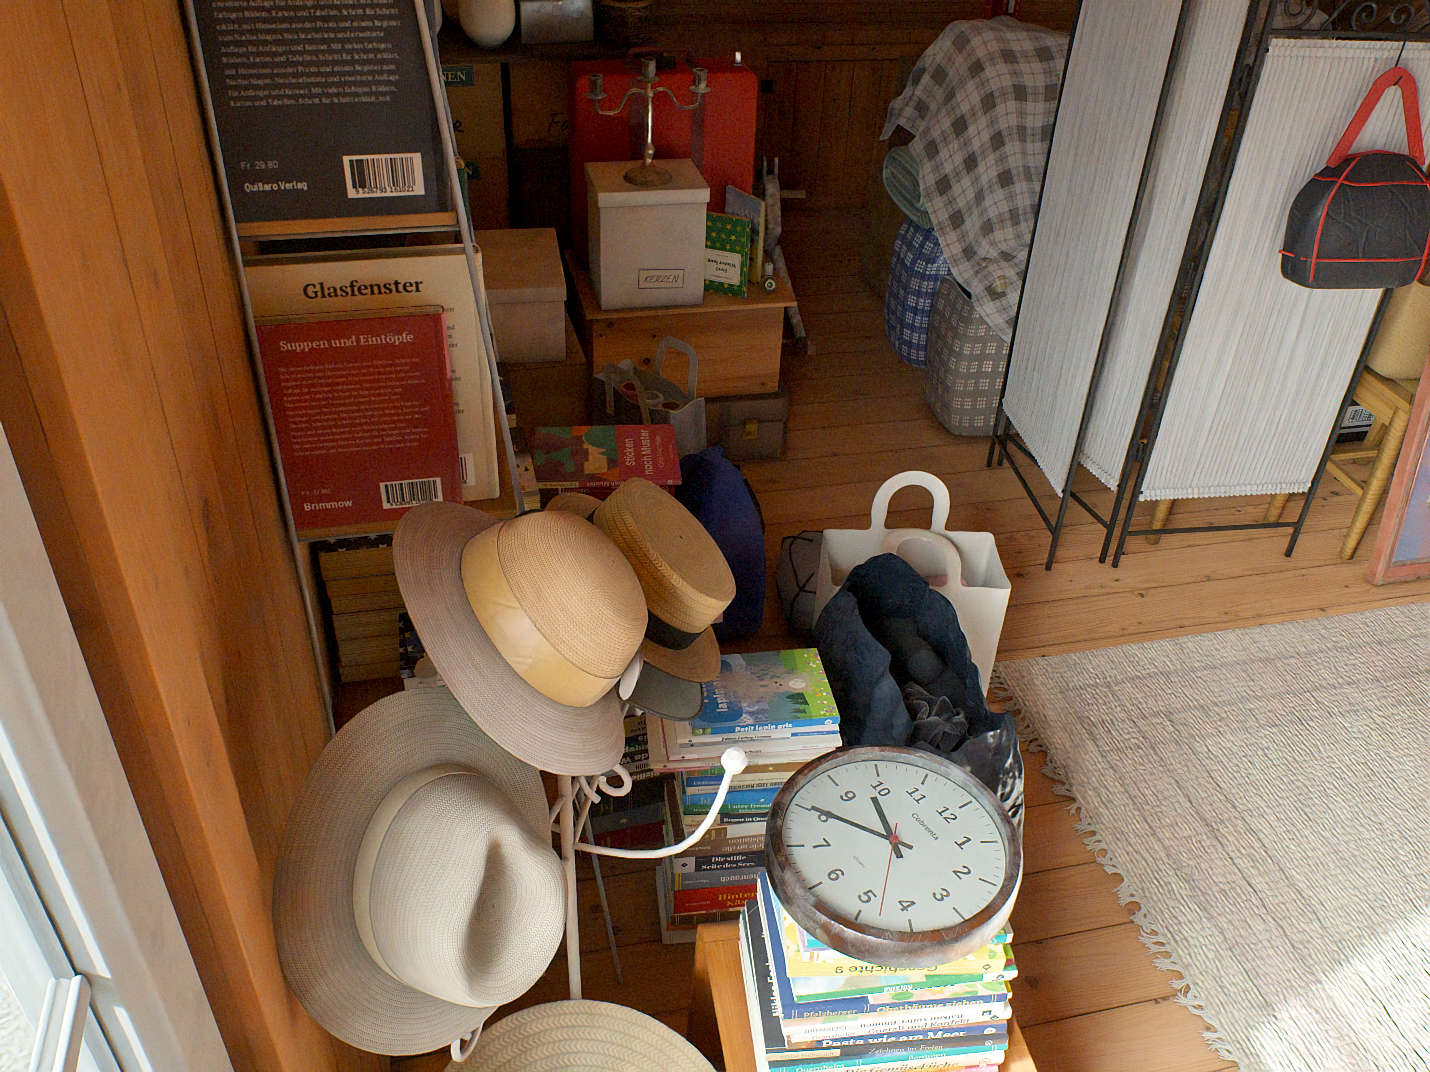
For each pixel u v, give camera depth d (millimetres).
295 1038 959
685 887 1959
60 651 561
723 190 3114
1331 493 3294
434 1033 1029
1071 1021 1947
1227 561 3013
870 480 3254
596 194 2800
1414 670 2686
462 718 1030
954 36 3242
